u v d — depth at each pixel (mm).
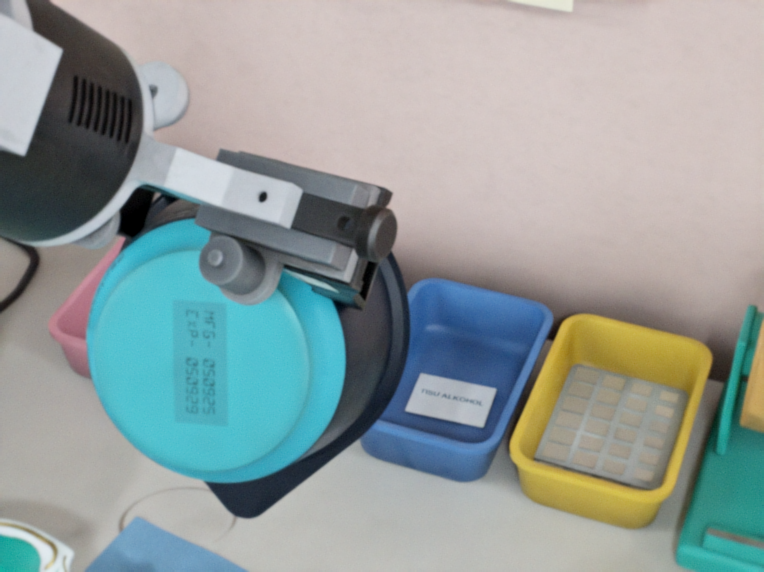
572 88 836
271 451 426
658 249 880
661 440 850
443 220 928
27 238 347
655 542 800
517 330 915
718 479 811
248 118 938
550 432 855
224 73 923
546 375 850
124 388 430
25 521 809
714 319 896
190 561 785
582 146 857
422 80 871
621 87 824
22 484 831
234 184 342
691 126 822
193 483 833
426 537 802
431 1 837
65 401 887
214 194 342
